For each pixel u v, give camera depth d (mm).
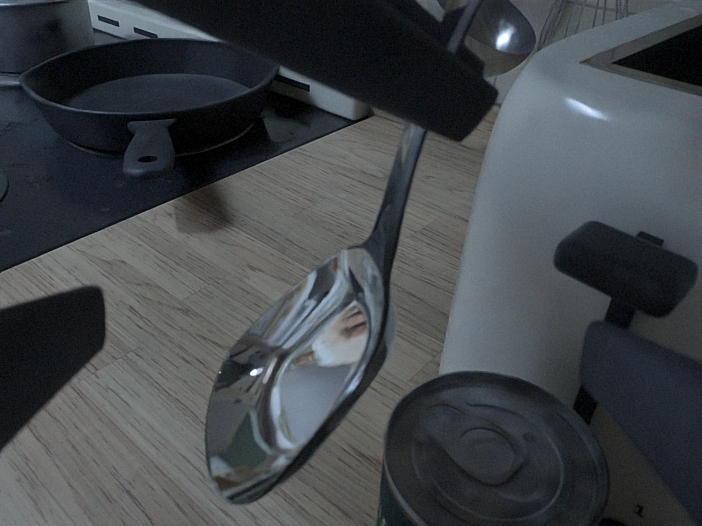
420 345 366
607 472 175
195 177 548
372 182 540
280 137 627
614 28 255
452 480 176
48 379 88
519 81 210
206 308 388
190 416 316
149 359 349
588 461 183
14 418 79
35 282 405
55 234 463
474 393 204
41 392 87
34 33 721
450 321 269
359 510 274
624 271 155
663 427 82
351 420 317
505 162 209
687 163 166
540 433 191
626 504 216
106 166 561
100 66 700
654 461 84
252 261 433
